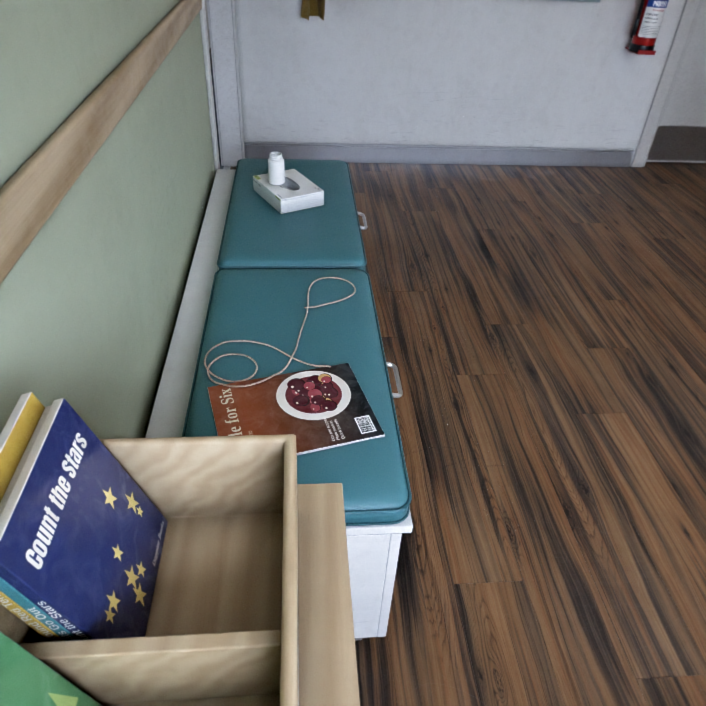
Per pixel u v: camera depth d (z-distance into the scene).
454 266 2.478
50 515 0.485
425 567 1.372
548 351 2.045
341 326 1.294
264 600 0.602
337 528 0.687
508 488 1.566
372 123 3.242
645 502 1.550
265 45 2.969
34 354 0.672
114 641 0.476
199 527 0.666
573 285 2.401
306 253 1.542
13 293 0.624
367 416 1.073
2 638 0.419
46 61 0.713
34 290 0.674
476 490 1.556
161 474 0.631
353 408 1.088
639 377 1.956
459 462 1.629
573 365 1.991
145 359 1.154
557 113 3.287
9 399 0.613
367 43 3.000
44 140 0.705
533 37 3.043
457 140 3.336
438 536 1.440
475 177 3.262
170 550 0.641
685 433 1.759
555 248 2.647
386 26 2.960
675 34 3.077
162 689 0.509
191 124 1.687
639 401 1.863
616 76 3.192
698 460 1.676
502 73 3.137
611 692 1.175
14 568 0.433
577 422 1.775
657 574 1.386
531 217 2.890
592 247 2.671
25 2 0.660
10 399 0.615
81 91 0.828
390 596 1.081
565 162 3.453
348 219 1.714
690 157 3.563
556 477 1.603
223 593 0.606
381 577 1.041
